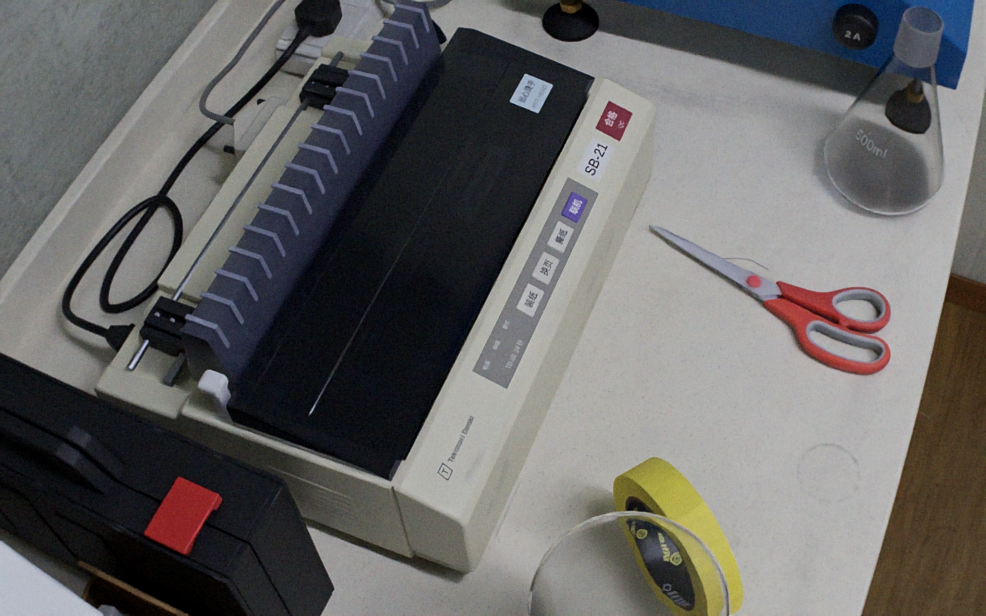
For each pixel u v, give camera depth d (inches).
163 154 39.88
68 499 25.33
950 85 36.45
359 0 41.69
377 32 42.70
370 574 30.94
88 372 34.98
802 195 37.40
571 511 31.68
